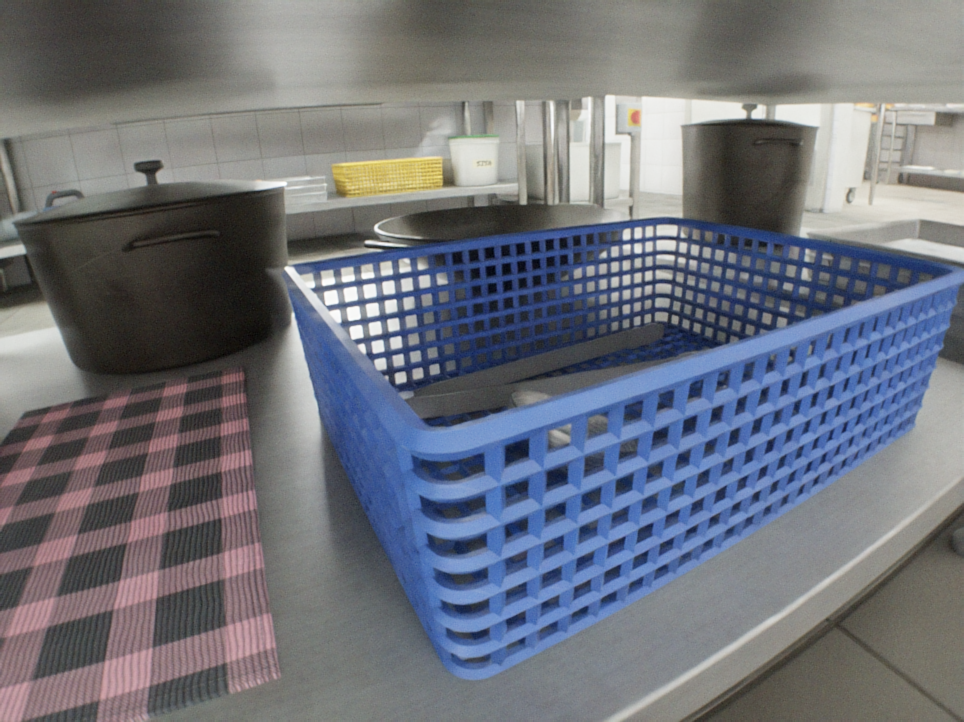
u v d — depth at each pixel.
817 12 0.280
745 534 0.264
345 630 0.226
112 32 0.252
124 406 0.443
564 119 0.943
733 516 0.252
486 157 2.210
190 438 0.387
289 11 0.266
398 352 0.447
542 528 0.182
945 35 0.294
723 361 0.194
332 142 2.463
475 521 0.166
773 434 0.237
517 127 2.180
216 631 0.221
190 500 0.314
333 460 0.359
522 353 0.511
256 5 0.248
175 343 0.515
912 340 0.292
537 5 0.290
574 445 0.175
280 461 0.359
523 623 0.202
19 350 0.622
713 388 0.199
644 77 0.624
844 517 0.274
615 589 0.219
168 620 0.226
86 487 0.327
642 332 0.507
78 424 0.413
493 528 0.170
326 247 2.281
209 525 0.291
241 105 0.678
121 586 0.245
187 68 0.384
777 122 0.886
